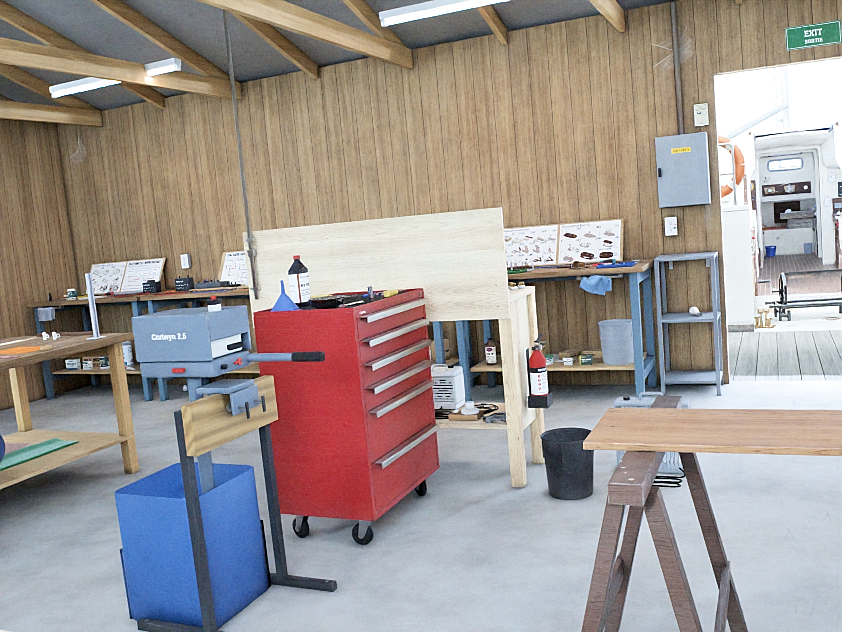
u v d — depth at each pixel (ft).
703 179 16.861
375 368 10.218
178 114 22.638
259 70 21.104
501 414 12.826
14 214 23.076
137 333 8.619
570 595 8.658
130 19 18.099
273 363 10.567
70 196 24.771
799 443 5.443
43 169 24.067
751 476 11.747
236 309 8.663
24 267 23.339
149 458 15.914
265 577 9.439
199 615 8.532
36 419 20.756
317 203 21.208
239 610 8.961
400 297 11.228
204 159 22.491
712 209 17.246
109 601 9.522
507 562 9.646
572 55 17.981
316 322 10.204
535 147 18.630
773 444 5.480
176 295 20.820
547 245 18.476
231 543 8.882
